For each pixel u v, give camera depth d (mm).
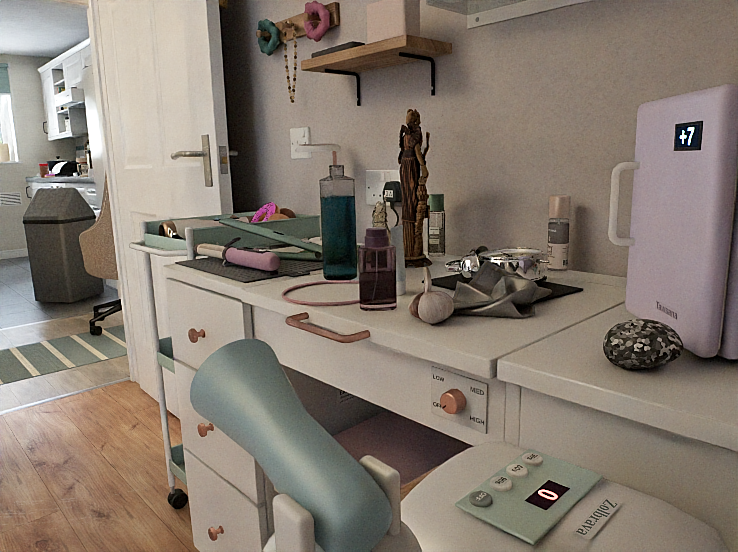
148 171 1992
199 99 1608
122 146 2166
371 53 1123
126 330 2502
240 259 1054
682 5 824
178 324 1151
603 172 954
